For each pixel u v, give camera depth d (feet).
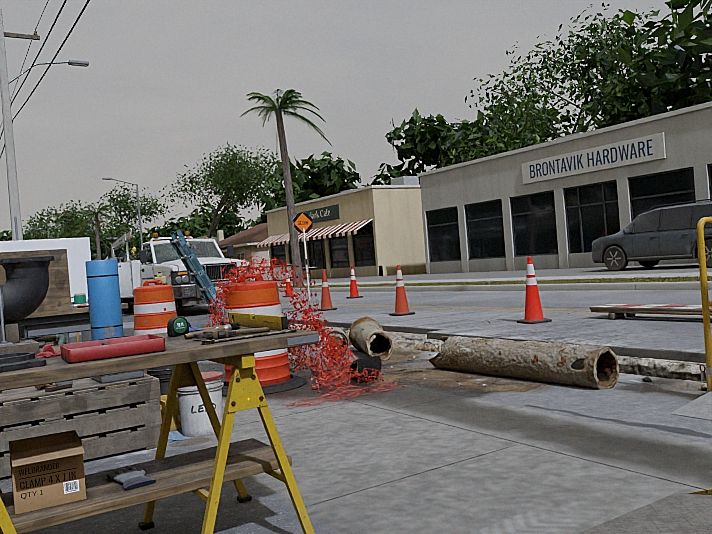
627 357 21.701
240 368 7.855
